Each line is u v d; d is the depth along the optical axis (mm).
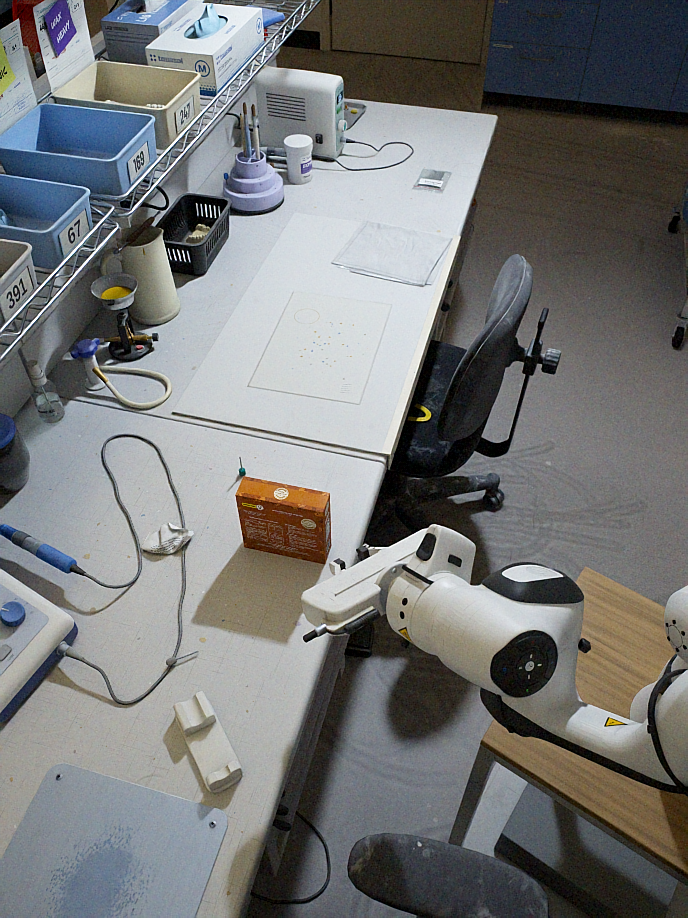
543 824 1452
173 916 835
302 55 4686
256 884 1610
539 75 3929
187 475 1270
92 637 1068
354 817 1699
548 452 2439
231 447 1312
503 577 788
